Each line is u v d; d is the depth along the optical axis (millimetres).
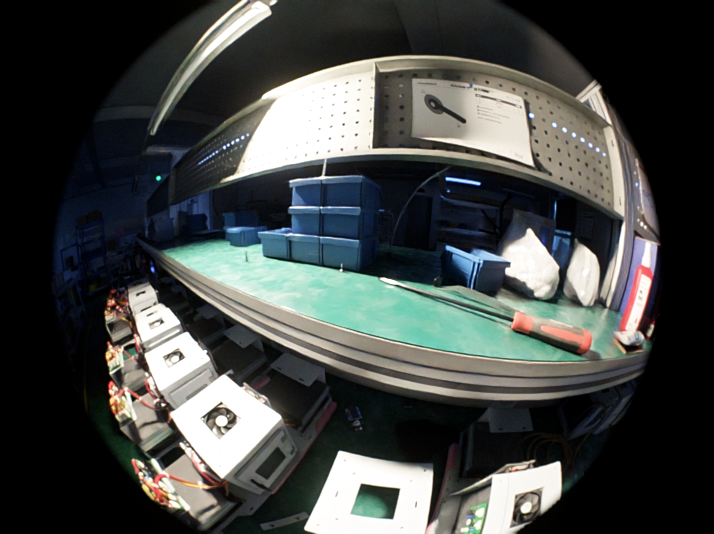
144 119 835
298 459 236
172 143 2357
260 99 415
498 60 677
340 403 422
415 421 349
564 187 202
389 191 6701
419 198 6530
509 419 199
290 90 405
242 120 522
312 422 334
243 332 455
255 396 244
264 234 436
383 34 824
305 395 346
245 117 513
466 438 262
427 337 181
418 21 475
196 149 691
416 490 120
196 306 779
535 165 252
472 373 152
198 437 127
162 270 1226
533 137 229
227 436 151
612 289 159
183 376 221
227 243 654
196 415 160
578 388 87
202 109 1693
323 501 106
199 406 178
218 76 1077
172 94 224
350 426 351
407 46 968
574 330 109
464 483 155
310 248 408
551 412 236
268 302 238
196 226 1025
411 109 332
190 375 236
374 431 341
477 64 191
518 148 259
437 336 182
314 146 449
